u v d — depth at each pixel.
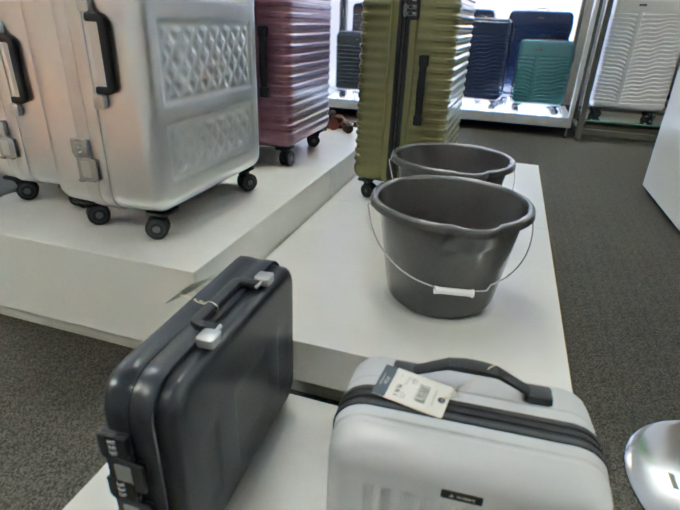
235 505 0.778
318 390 1.090
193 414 0.599
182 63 1.039
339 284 1.194
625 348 1.301
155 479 0.609
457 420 0.608
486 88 3.807
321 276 1.228
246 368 0.739
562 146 3.511
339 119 2.324
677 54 3.419
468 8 1.578
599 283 1.630
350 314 1.074
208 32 1.108
